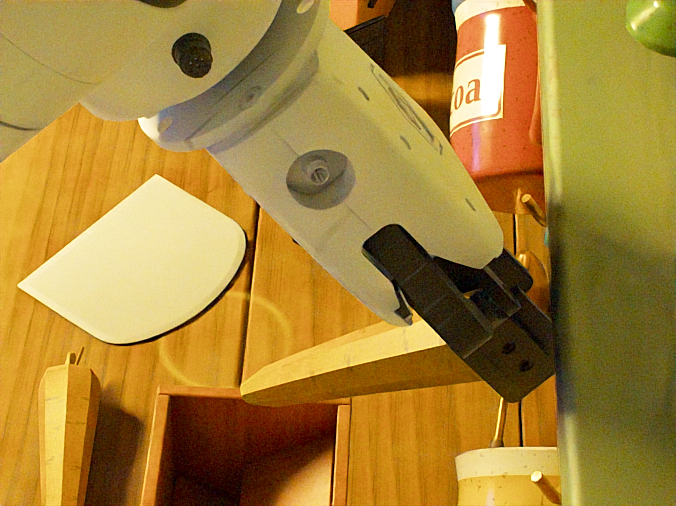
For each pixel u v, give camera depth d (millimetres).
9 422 962
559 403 581
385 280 568
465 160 831
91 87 427
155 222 1064
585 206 626
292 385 686
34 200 1076
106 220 1064
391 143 545
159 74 515
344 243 557
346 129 537
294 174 552
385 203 552
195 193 1086
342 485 735
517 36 827
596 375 574
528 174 813
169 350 1000
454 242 566
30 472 940
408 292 567
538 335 631
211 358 997
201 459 798
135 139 1116
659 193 632
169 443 773
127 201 1075
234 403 767
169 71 514
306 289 1036
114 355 996
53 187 1084
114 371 988
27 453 948
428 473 949
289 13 552
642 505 540
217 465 801
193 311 1018
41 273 1033
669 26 680
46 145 1109
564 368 578
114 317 1012
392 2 1207
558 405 584
